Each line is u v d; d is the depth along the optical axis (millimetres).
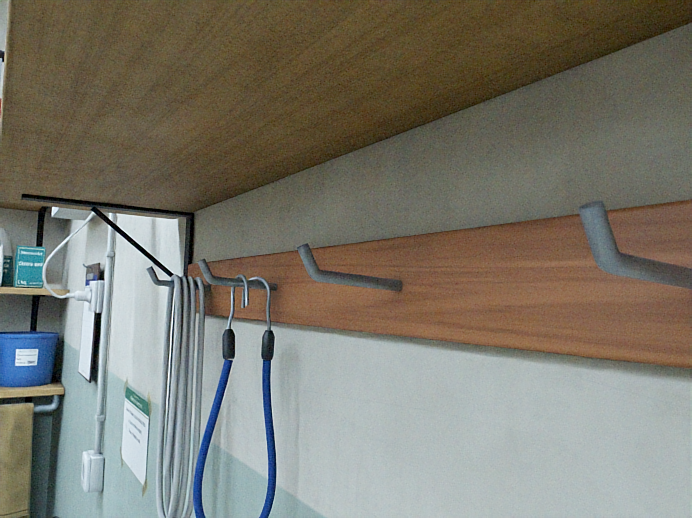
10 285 2224
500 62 295
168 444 671
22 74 332
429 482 381
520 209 330
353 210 482
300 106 372
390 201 438
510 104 341
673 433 249
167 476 710
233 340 533
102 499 1335
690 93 252
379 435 432
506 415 329
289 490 548
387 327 399
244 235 688
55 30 275
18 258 2064
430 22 256
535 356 314
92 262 1707
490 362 342
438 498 373
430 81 323
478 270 328
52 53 302
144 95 361
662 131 262
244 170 563
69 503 1785
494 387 338
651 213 244
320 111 380
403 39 273
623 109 279
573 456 290
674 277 203
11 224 2327
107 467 1309
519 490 318
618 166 279
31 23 269
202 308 700
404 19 254
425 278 368
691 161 250
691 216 230
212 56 299
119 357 1273
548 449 303
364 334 457
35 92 362
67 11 256
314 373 521
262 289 551
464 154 372
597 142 290
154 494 954
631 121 275
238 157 512
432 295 361
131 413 1128
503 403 331
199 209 824
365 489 442
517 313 302
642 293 245
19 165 574
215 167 554
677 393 249
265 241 633
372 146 464
